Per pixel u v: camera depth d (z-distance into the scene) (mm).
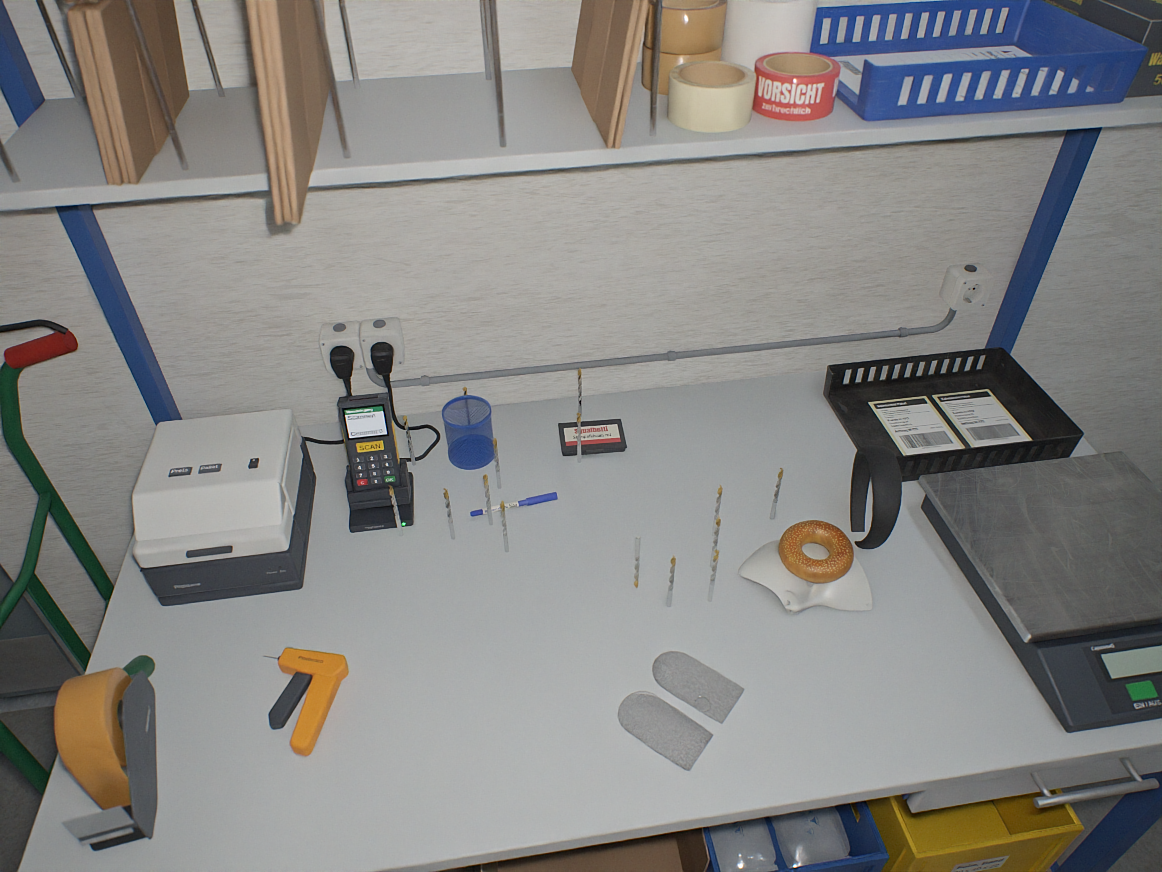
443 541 1275
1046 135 1351
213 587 1169
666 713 1044
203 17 1057
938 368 1541
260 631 1153
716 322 1495
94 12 760
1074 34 1085
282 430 1217
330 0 1067
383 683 1088
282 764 1005
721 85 939
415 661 1113
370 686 1085
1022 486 1243
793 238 1405
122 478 1520
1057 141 1361
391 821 951
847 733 1026
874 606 1172
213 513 1128
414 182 1241
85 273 1255
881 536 1163
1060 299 1584
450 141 954
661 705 1053
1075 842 1753
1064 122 998
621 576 1218
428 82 1111
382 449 1267
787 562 1149
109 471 1505
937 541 1262
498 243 1327
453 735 1031
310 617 1170
